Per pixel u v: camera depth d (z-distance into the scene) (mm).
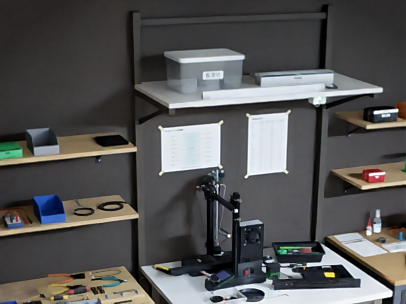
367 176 4195
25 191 3823
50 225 3608
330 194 4465
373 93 3783
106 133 3854
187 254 4264
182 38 3847
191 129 4026
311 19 4059
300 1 4003
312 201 4438
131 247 4129
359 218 4594
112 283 3943
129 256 4143
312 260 4179
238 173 4209
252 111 4116
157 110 3927
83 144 3671
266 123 4168
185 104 3432
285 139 4241
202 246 4280
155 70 3853
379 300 3911
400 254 4301
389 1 4186
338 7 4091
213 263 4006
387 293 3875
